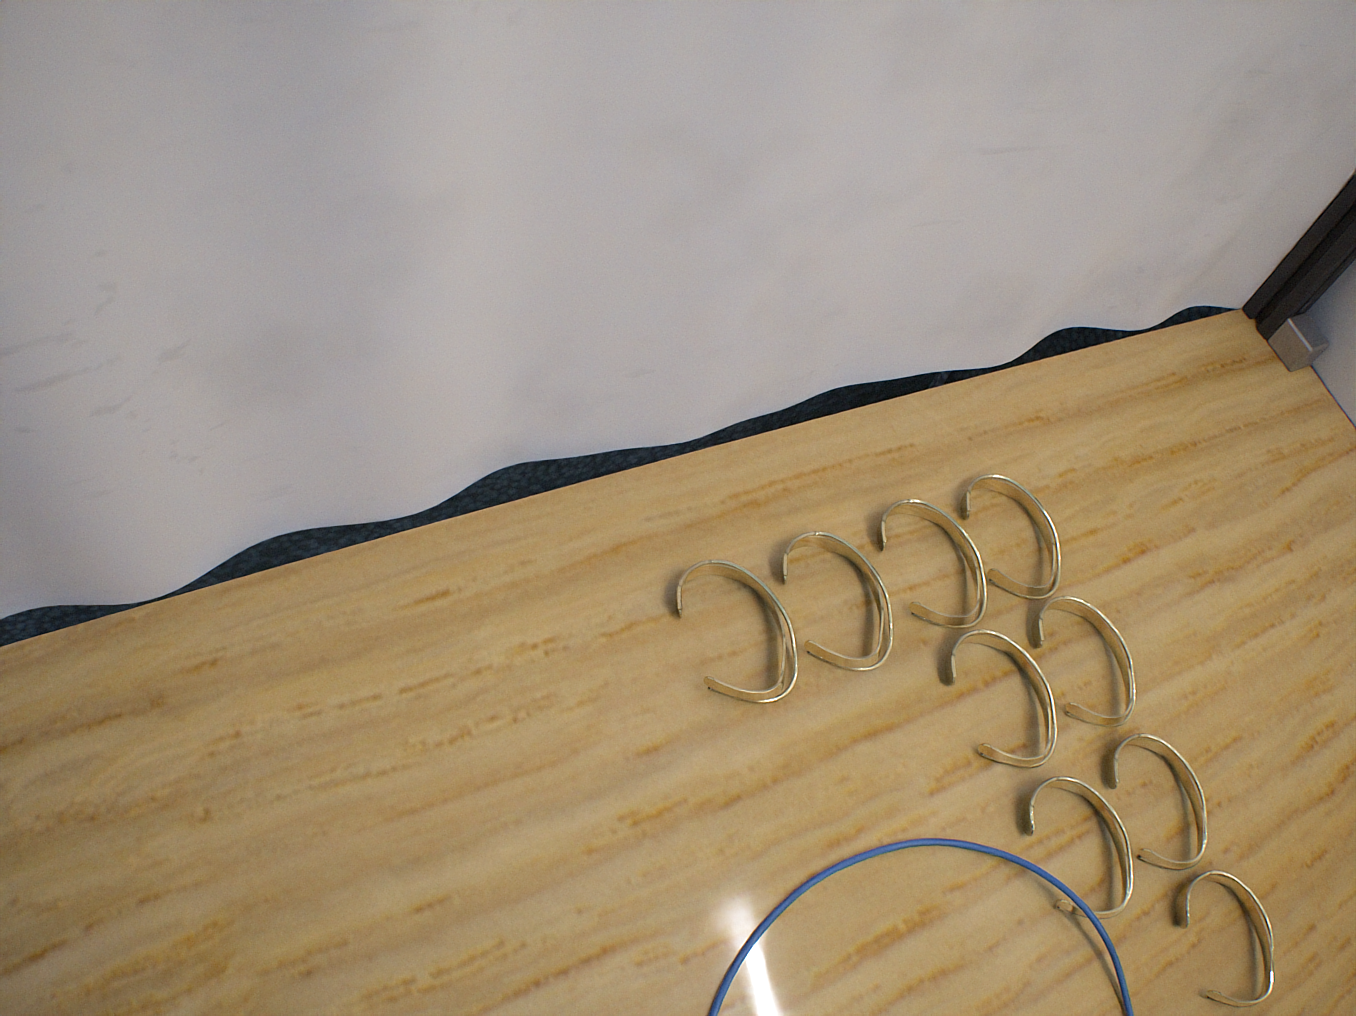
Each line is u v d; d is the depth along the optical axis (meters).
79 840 0.359
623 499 0.485
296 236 0.296
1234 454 0.580
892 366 0.542
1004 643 0.473
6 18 0.189
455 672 0.426
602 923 0.384
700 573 0.467
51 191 0.235
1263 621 0.518
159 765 0.381
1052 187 0.443
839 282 0.443
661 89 0.310
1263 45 0.410
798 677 0.454
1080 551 0.519
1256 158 0.487
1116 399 0.582
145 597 0.413
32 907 0.342
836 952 0.393
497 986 0.365
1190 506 0.550
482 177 0.310
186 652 0.408
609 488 0.487
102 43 0.212
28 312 0.260
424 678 0.423
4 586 0.380
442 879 0.382
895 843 0.418
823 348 0.492
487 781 0.405
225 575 0.876
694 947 0.385
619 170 0.336
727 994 0.378
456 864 0.386
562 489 0.482
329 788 0.391
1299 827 0.456
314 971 0.354
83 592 0.398
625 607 0.456
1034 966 0.402
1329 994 0.412
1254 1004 0.403
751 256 0.396
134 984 0.337
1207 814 0.452
